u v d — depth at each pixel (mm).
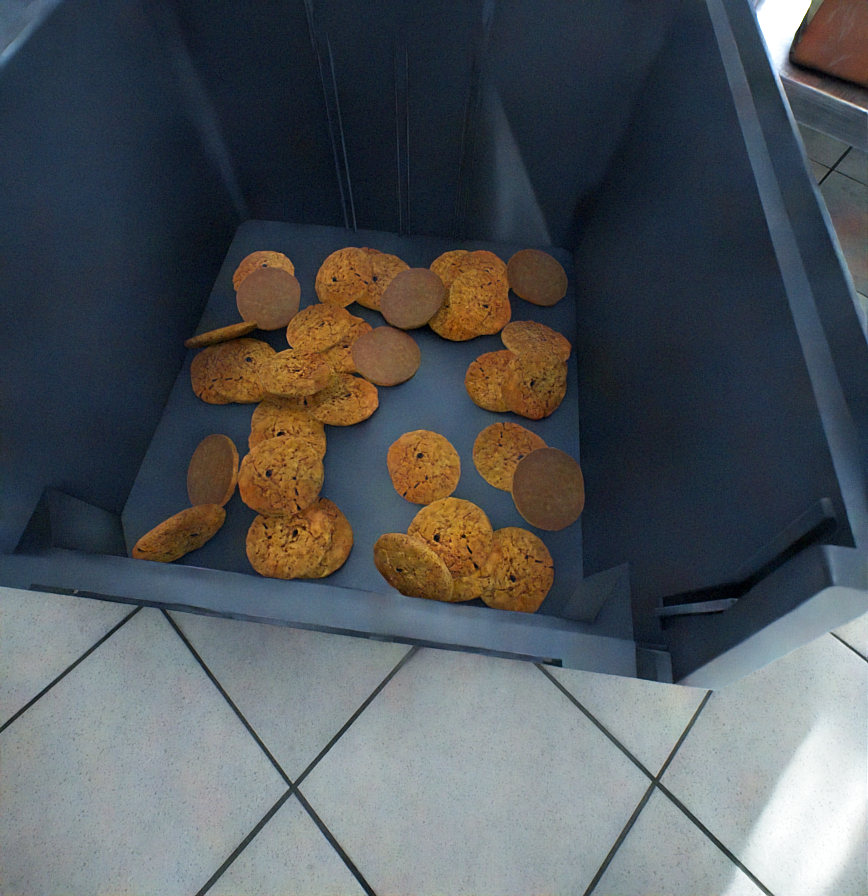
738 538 223
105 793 366
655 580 297
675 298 314
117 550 427
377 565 416
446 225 601
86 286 382
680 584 268
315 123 501
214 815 360
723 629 207
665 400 311
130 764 374
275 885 342
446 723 385
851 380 184
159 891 341
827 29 417
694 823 359
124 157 407
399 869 346
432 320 539
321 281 566
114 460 439
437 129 490
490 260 568
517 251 606
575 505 449
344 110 485
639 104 427
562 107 455
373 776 370
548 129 475
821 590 159
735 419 235
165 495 466
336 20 406
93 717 388
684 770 372
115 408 432
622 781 368
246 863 347
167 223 477
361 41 422
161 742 380
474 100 459
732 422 237
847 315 189
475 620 277
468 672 402
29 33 309
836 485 172
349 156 531
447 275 562
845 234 624
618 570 346
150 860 348
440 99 463
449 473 465
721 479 241
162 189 463
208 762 374
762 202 234
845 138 440
